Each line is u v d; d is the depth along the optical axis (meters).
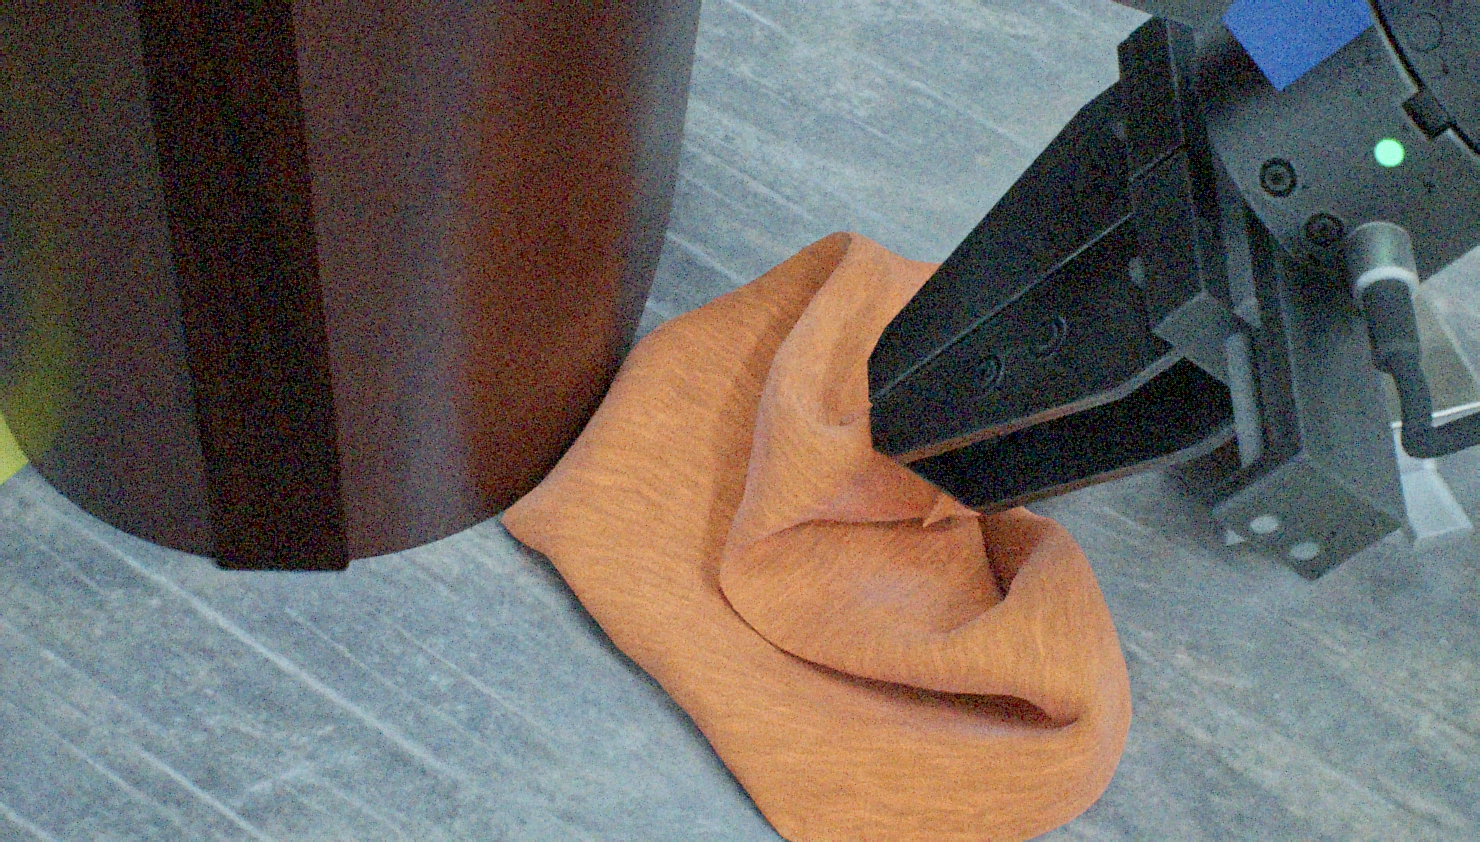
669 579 0.757
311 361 0.720
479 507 0.774
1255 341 0.682
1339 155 0.666
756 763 0.731
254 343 0.717
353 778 0.738
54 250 0.711
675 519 0.768
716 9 0.879
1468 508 0.785
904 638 0.734
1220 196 0.694
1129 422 0.719
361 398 0.735
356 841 0.728
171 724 0.745
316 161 0.685
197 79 0.665
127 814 0.731
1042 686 0.724
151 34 0.656
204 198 0.687
